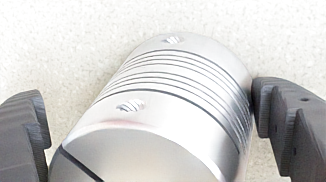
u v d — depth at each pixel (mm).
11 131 76
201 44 97
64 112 121
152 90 80
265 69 102
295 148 81
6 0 110
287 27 97
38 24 111
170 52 93
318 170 68
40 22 111
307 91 84
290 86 87
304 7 94
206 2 99
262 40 99
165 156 71
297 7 94
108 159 74
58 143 126
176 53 92
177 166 71
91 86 115
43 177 84
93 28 108
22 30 113
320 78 100
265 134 93
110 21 106
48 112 122
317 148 69
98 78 114
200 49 95
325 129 72
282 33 98
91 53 111
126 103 77
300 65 100
